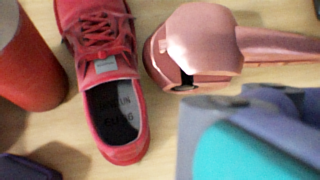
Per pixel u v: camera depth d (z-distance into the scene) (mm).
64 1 427
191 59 354
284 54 402
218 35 360
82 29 402
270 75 469
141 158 420
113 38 381
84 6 418
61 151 424
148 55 398
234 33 375
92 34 384
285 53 401
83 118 436
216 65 358
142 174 425
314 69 476
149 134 426
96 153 427
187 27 356
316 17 489
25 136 426
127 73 359
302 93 58
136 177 423
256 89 54
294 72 473
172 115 446
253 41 381
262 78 467
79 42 396
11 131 426
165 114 445
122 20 413
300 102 58
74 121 435
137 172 425
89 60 375
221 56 359
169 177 426
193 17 360
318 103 61
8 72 283
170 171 428
